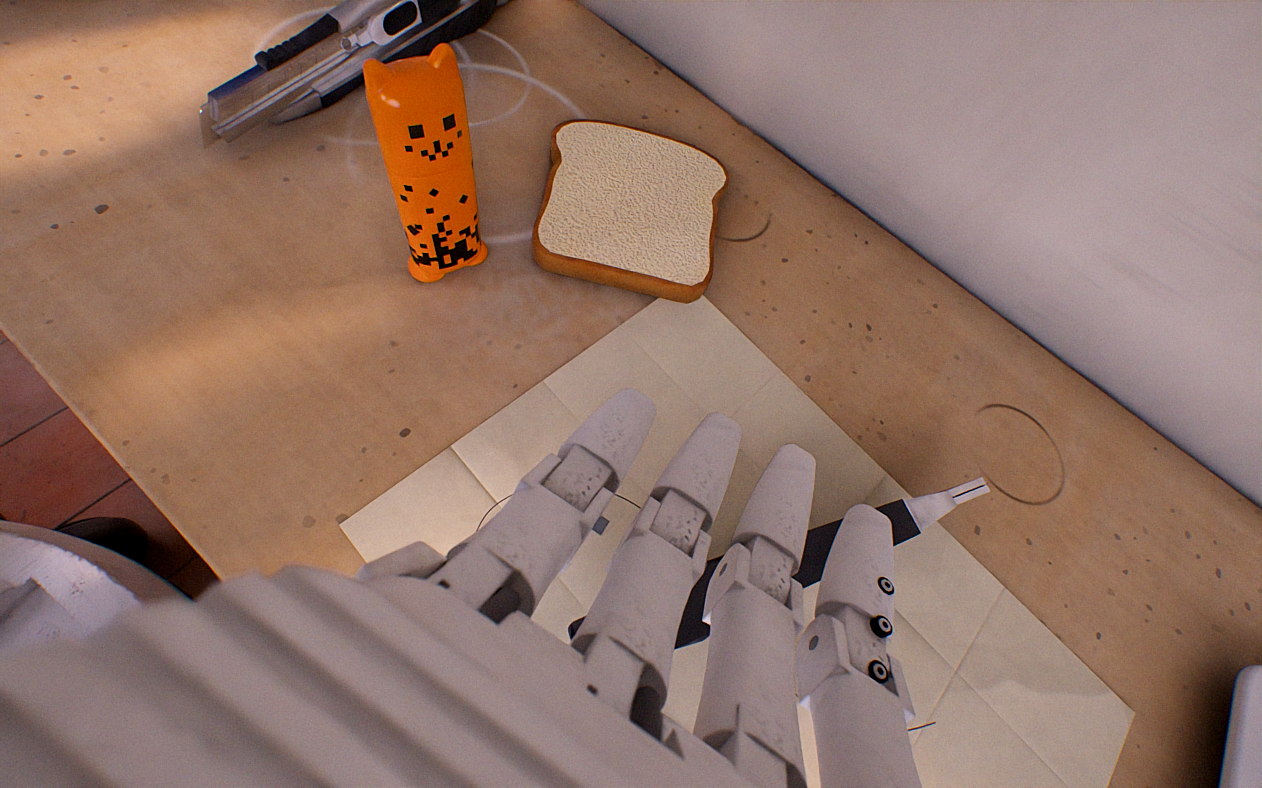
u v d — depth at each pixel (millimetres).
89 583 579
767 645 76
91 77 267
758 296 289
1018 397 294
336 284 244
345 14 268
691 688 200
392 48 297
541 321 256
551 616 201
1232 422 285
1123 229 261
